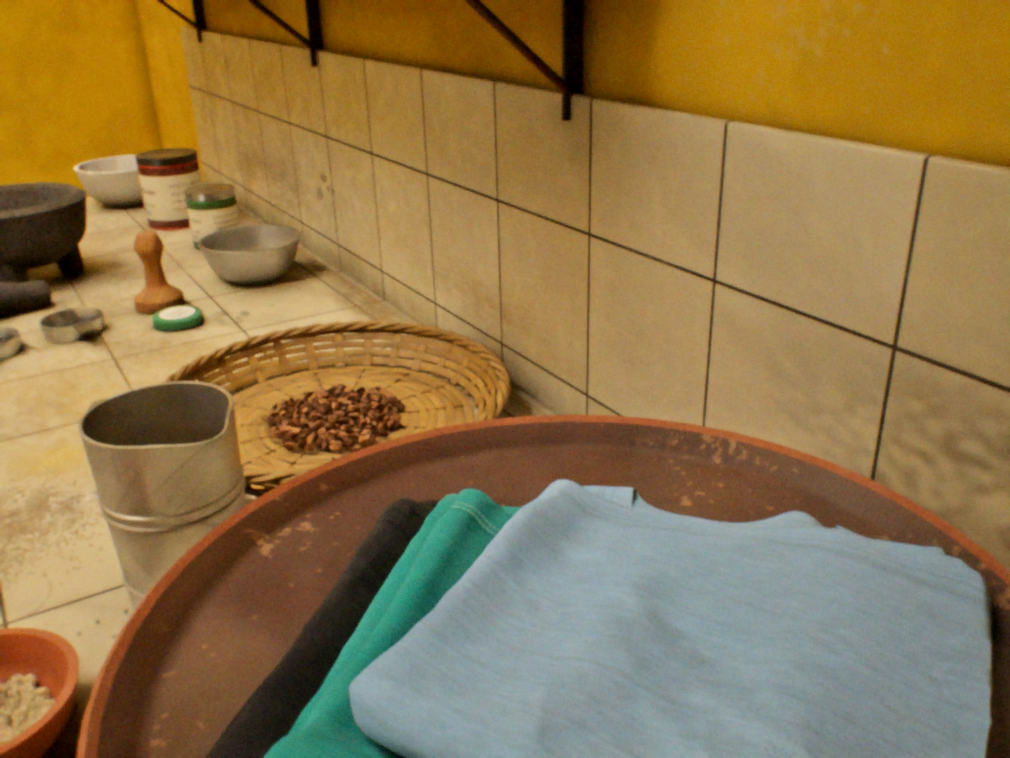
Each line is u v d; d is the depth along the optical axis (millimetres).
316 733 320
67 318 1142
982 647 377
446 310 1042
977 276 476
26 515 745
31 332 1125
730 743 315
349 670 354
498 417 882
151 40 2060
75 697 557
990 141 465
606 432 570
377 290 1210
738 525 478
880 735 327
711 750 312
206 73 1681
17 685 549
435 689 330
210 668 399
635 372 757
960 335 493
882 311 532
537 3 770
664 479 533
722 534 451
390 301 1180
